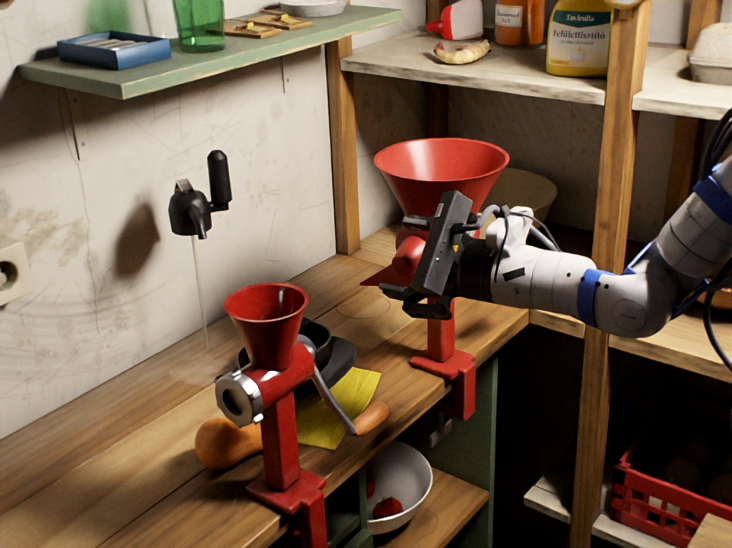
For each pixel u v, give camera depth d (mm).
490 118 1845
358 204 1714
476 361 1387
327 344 1273
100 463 1164
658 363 1766
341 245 1730
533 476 2138
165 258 1391
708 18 1474
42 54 1142
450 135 1922
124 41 1145
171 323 1435
